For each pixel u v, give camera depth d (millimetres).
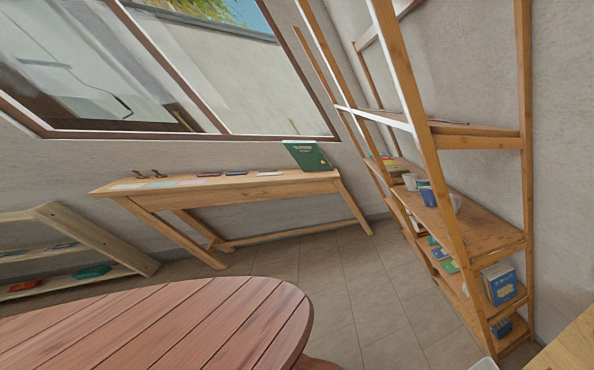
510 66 557
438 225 863
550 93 503
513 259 1112
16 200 1272
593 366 488
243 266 1779
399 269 1932
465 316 1396
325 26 1752
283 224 2118
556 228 717
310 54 1378
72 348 529
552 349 515
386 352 1271
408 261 2046
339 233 2361
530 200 732
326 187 1941
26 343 529
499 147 551
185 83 1487
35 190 1294
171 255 1743
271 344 583
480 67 646
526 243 846
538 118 564
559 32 425
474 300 772
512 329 1344
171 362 523
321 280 1725
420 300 1642
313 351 1236
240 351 560
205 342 571
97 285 1485
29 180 1271
